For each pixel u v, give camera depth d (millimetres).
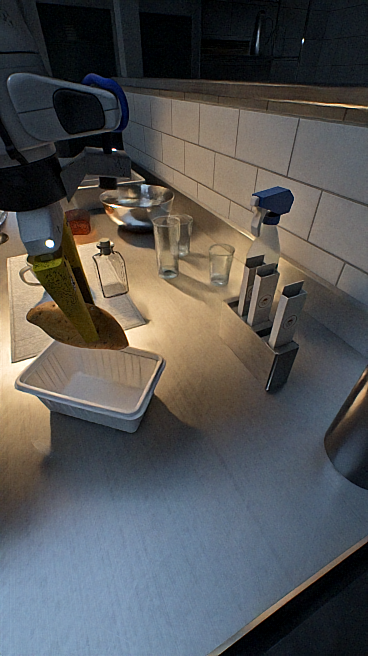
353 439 338
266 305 454
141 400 368
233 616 280
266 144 634
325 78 3286
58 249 250
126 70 1264
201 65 2848
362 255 507
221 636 270
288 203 527
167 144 1062
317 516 343
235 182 767
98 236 934
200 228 969
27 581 298
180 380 493
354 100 436
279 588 295
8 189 219
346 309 542
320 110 503
